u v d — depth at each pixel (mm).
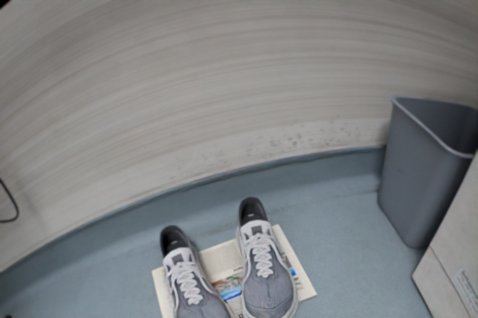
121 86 346
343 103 524
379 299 613
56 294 638
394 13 302
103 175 497
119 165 495
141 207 611
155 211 638
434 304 557
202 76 393
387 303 609
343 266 645
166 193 604
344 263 648
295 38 360
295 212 708
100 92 336
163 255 566
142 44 287
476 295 422
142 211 622
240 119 506
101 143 431
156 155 513
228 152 572
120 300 624
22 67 182
